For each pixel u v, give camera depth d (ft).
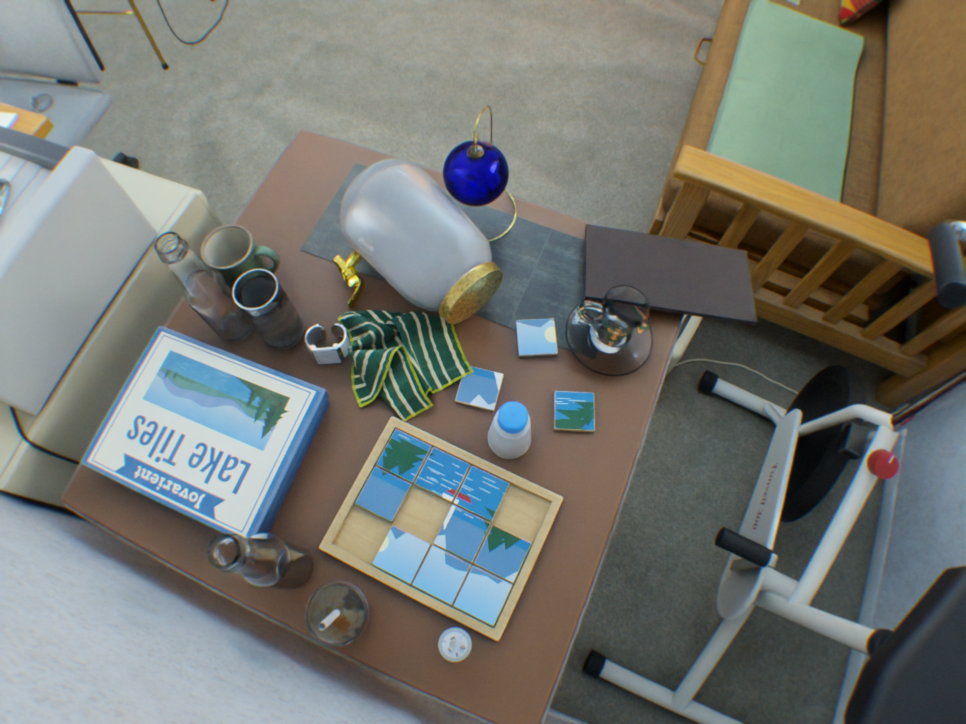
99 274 2.809
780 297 4.775
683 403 5.263
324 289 3.049
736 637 4.525
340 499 2.652
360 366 2.775
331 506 2.640
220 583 2.511
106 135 6.513
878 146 4.671
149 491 2.499
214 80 6.803
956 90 3.653
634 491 4.975
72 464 3.059
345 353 2.865
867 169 4.569
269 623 3.109
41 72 4.717
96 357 2.974
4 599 1.467
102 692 1.258
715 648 4.037
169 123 6.552
